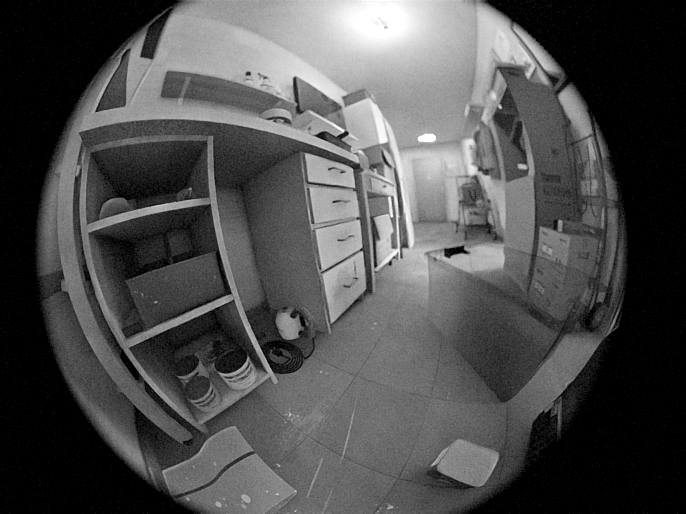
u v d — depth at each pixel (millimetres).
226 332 629
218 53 396
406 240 2404
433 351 470
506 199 762
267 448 207
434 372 384
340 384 425
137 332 161
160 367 233
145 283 190
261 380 393
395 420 270
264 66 706
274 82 822
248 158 475
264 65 702
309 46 812
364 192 859
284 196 613
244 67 591
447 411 241
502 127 595
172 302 236
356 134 1500
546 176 319
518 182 545
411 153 4056
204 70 400
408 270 1262
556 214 326
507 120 538
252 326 785
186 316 255
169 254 308
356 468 157
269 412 324
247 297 849
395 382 394
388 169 1249
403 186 1853
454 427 187
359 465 164
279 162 583
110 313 114
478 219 1795
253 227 808
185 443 118
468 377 312
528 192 458
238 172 580
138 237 355
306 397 384
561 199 281
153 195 405
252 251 878
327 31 623
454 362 390
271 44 659
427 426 222
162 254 469
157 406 125
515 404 136
